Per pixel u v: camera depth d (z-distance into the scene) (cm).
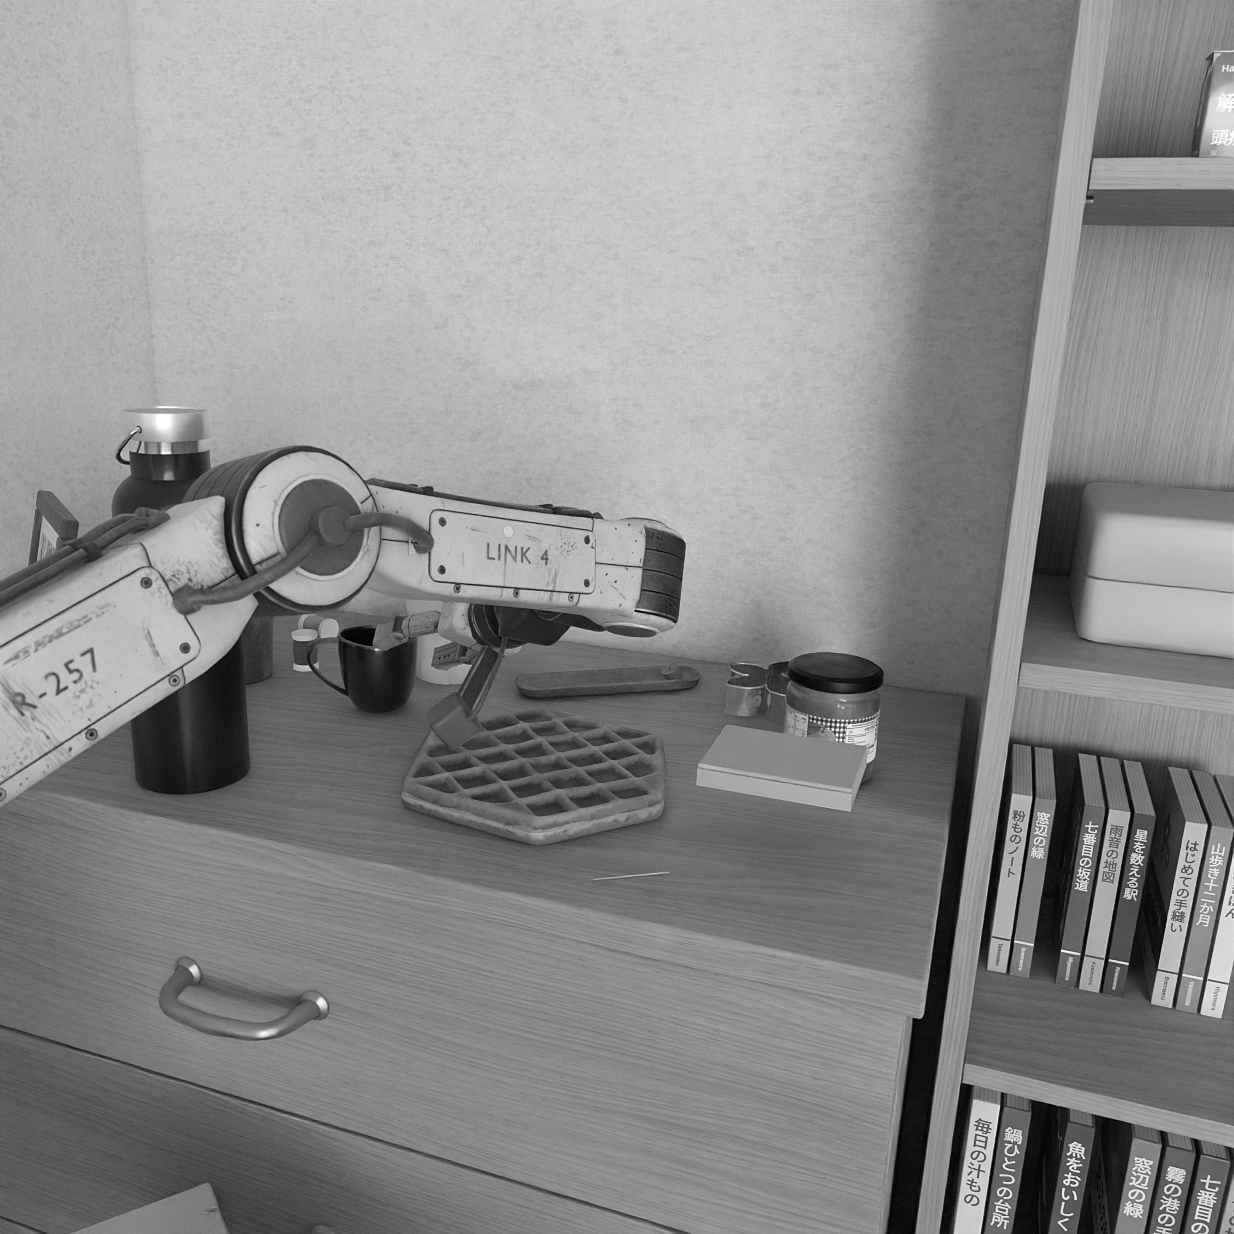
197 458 69.0
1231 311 82.0
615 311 99.4
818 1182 61.0
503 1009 65.2
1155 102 80.3
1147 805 80.8
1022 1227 98.1
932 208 88.8
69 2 101.6
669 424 100.4
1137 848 80.1
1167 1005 82.2
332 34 101.7
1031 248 87.2
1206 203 65.1
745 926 59.5
